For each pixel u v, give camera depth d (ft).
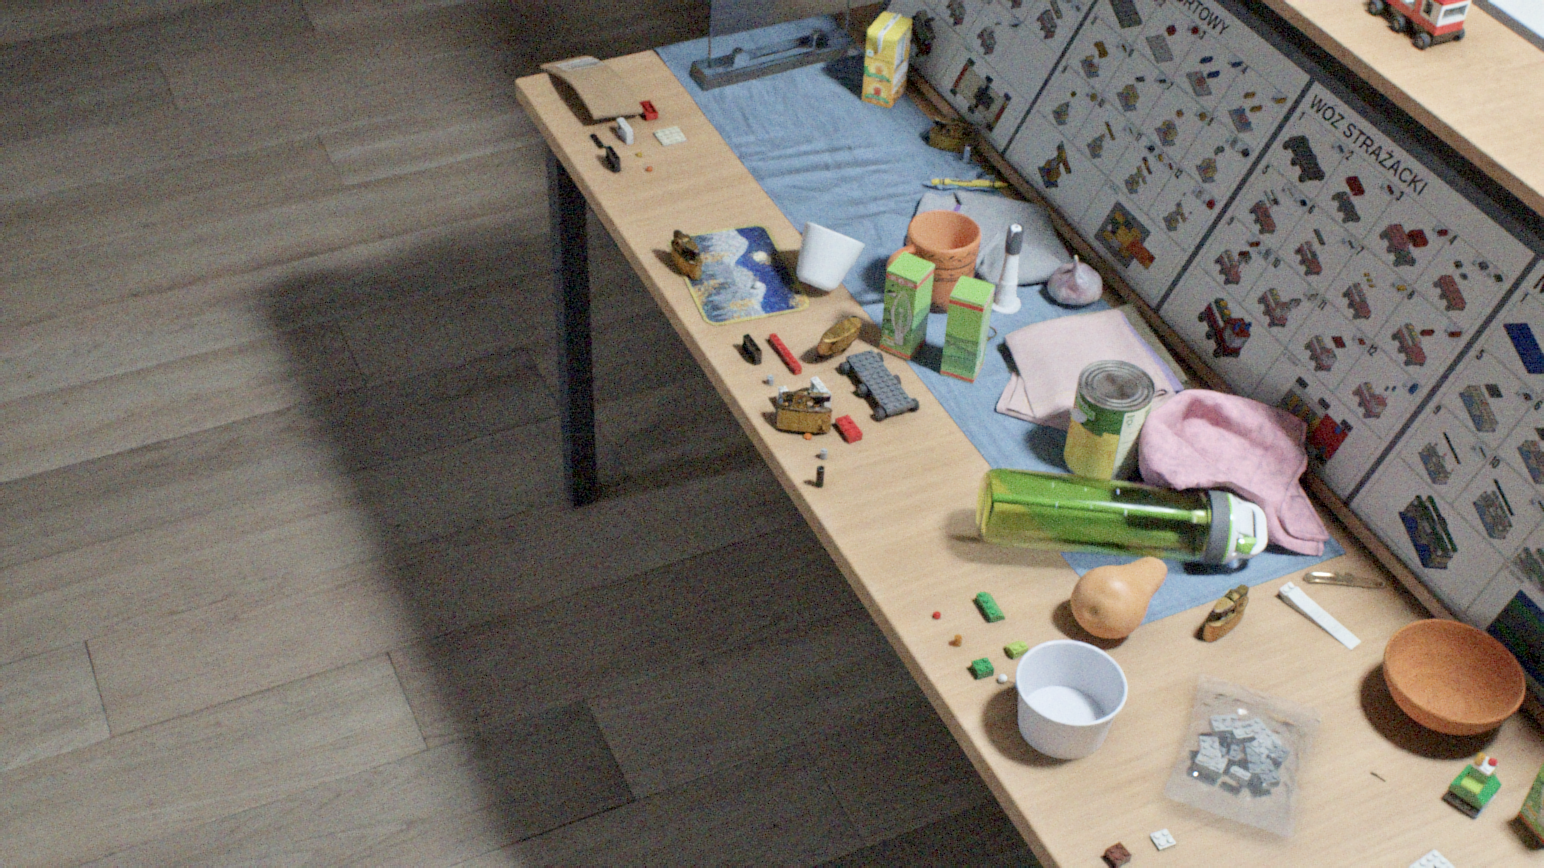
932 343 6.734
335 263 10.972
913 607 5.784
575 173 7.528
